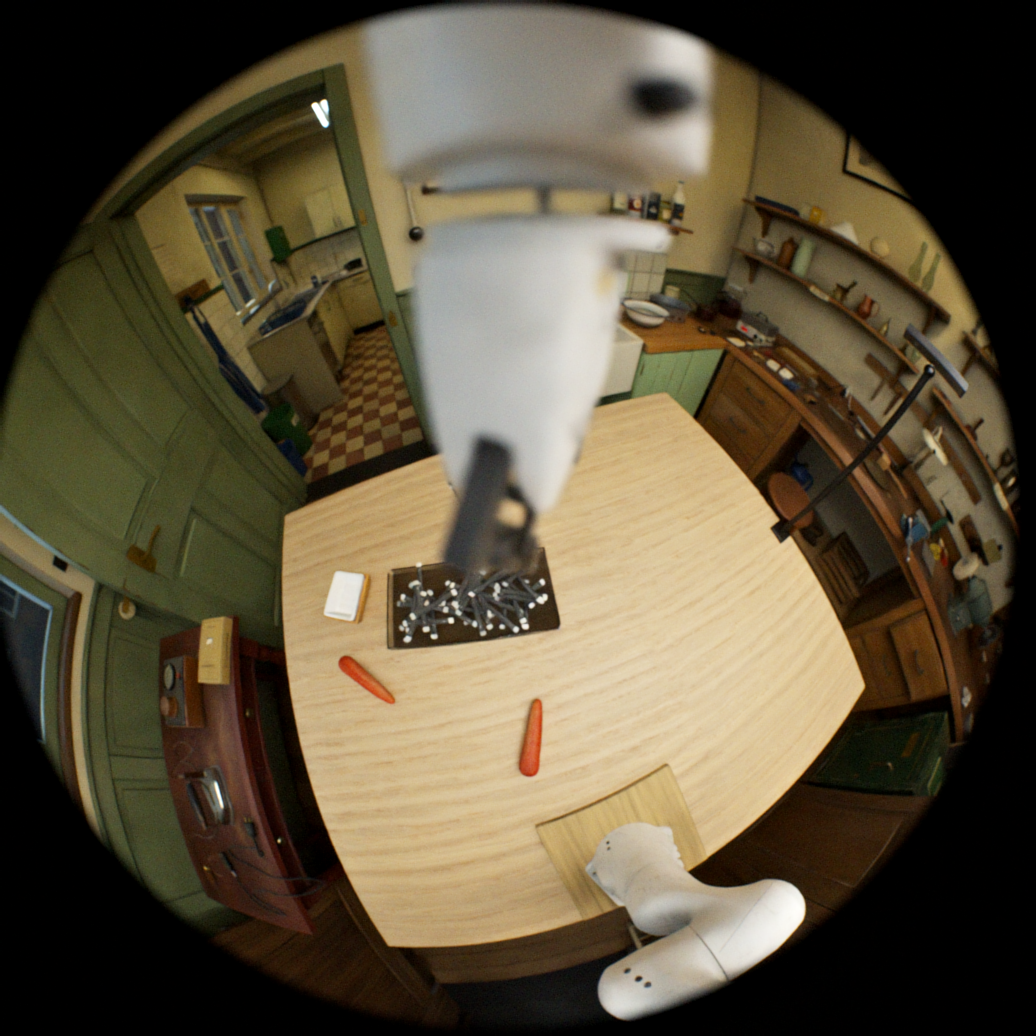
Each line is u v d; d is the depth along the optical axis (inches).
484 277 1.97
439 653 22.87
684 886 5.59
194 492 31.01
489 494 3.53
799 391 35.20
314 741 18.46
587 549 26.94
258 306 69.33
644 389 49.02
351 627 24.24
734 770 14.61
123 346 14.29
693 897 4.50
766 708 16.84
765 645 19.91
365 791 16.38
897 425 23.55
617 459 32.41
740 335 46.06
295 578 27.07
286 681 45.61
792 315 39.02
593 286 2.09
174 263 24.91
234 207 44.39
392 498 31.60
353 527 29.96
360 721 19.75
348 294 109.78
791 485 41.20
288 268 95.00
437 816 15.49
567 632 23.15
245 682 24.28
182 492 28.32
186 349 28.82
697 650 20.96
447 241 2.06
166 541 23.81
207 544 32.37
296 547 29.10
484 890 11.45
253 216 54.90
